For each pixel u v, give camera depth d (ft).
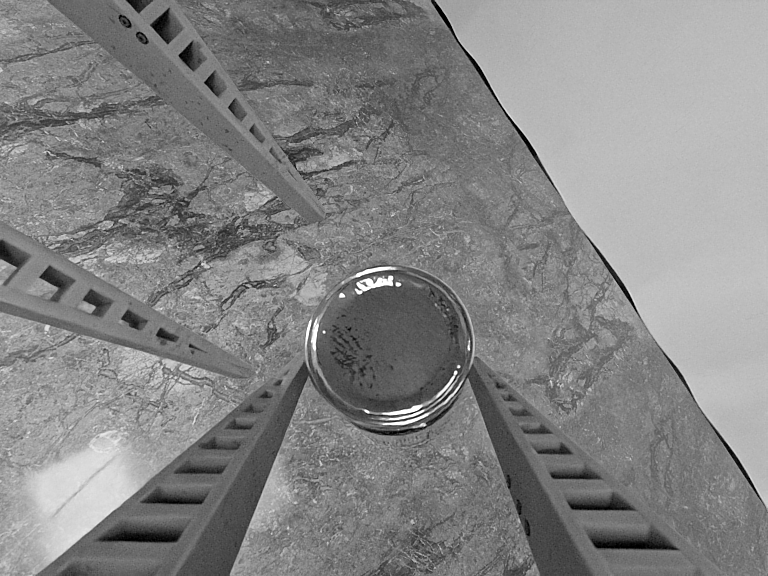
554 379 1.897
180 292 1.431
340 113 2.025
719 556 1.866
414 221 1.941
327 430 1.439
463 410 1.664
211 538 0.258
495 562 1.483
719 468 2.073
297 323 1.544
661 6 1.779
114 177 1.496
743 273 1.850
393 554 1.369
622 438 1.914
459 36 2.628
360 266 1.739
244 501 0.317
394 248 1.839
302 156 1.842
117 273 1.379
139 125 1.608
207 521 0.254
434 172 2.113
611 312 2.211
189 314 1.414
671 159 1.903
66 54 1.606
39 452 1.135
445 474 1.537
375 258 1.782
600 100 2.105
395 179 1.996
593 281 2.251
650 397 2.081
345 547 1.324
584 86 2.149
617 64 1.992
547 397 1.844
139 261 1.419
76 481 1.141
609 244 2.310
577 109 2.217
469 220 2.077
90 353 1.266
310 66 2.069
